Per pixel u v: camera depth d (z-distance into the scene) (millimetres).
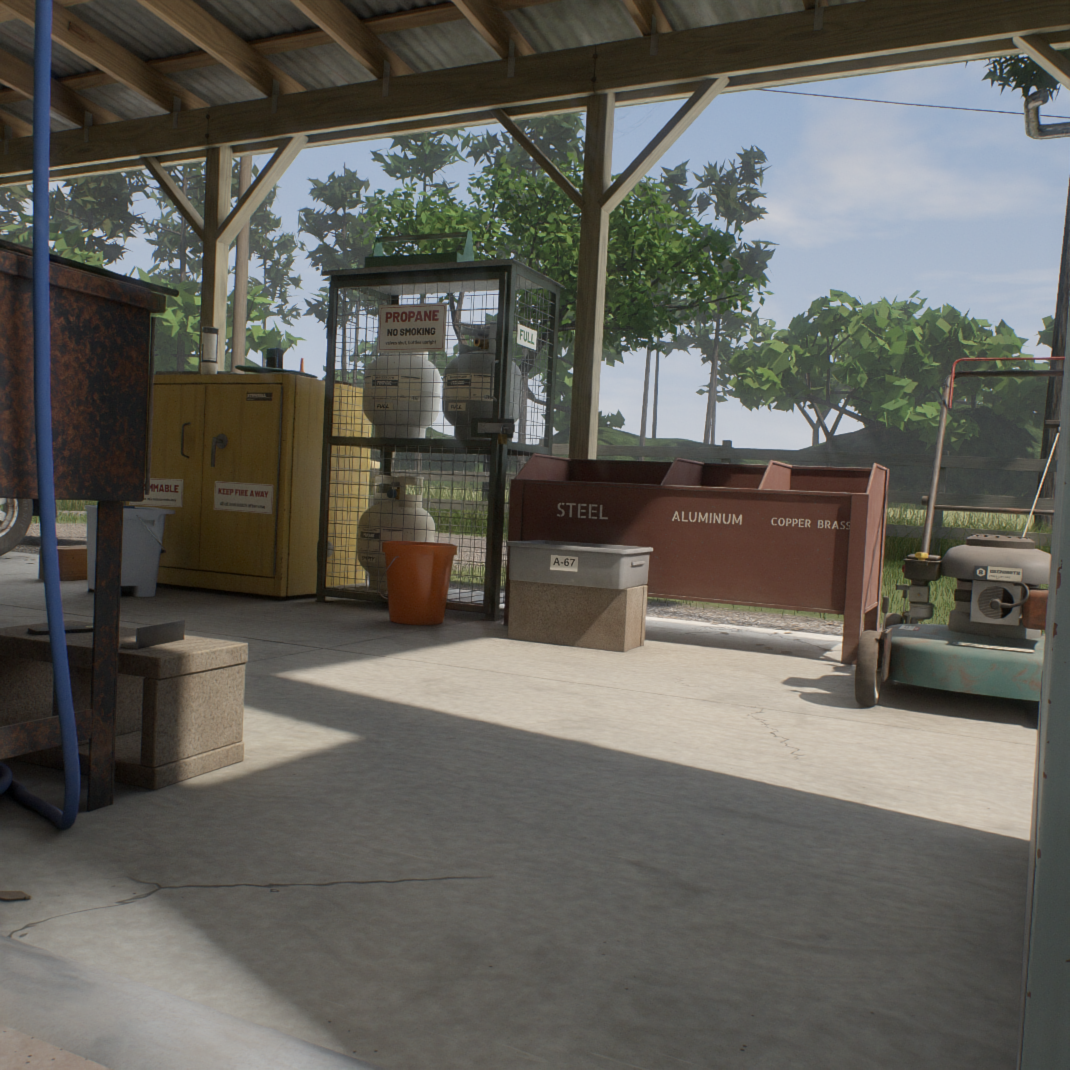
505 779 1584
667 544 3246
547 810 1437
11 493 1163
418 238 3998
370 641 2964
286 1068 757
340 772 1576
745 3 3831
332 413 3897
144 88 4664
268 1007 855
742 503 3138
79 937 966
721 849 1310
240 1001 862
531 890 1140
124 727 1615
